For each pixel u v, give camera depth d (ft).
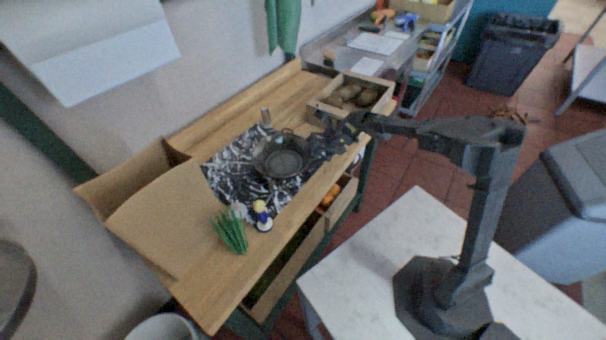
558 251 3.590
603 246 3.286
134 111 2.399
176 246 1.746
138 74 1.765
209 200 1.791
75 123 2.061
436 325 1.620
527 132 1.010
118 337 3.502
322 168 2.593
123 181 1.546
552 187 3.429
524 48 7.060
